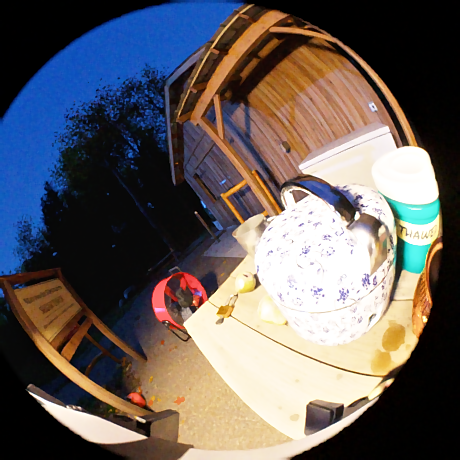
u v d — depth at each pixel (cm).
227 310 45.3
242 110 193.7
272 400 14.3
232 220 439.3
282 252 17.2
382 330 9.2
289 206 25.5
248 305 43.5
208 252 418.5
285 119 158.2
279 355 22.9
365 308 9.1
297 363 18.6
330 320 11.9
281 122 167.2
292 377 16.6
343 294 9.9
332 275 10.5
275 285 16.6
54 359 41.3
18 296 44.1
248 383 20.8
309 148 164.7
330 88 76.5
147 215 669.8
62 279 127.3
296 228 18.9
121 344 146.3
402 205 8.5
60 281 123.6
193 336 46.0
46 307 73.8
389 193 10.7
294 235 18.1
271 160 229.2
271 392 16.1
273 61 94.1
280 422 8.8
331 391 8.6
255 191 169.7
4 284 30.8
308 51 47.4
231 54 63.5
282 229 21.7
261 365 23.3
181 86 218.4
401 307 7.7
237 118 212.2
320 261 12.1
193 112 144.7
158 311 140.3
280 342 25.7
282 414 10.3
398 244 12.4
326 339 13.9
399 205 9.2
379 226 7.1
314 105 112.9
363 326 10.1
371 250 7.4
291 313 16.5
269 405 13.6
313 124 134.7
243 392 19.3
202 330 46.3
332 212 11.5
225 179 347.7
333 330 12.3
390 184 9.7
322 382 11.6
